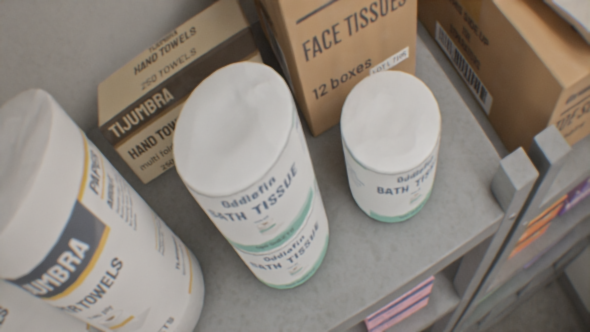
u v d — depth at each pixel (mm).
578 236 1107
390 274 423
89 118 671
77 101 636
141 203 368
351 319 423
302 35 400
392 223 447
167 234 408
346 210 469
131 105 466
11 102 277
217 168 290
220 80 330
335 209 474
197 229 512
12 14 486
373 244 443
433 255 418
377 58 472
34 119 254
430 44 646
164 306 386
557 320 1803
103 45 591
